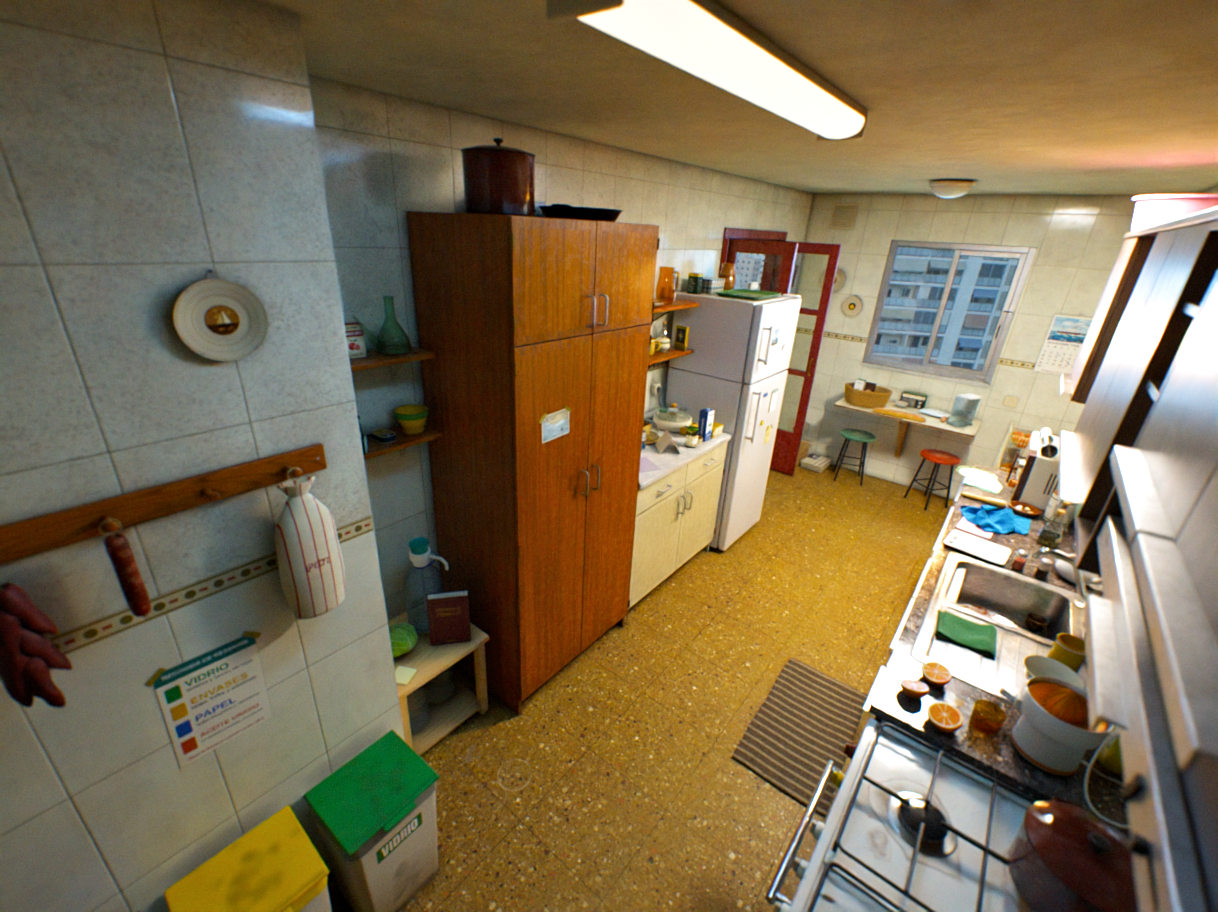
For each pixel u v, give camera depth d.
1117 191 3.382
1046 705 1.300
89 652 1.109
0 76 0.814
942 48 1.079
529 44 1.186
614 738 2.340
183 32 0.955
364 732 1.754
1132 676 0.642
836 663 2.819
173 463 1.129
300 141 1.142
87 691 1.126
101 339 0.987
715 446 3.227
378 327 1.954
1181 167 2.354
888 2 0.885
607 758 2.251
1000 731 1.403
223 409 1.173
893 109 1.595
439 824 1.973
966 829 1.208
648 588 3.106
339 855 1.531
